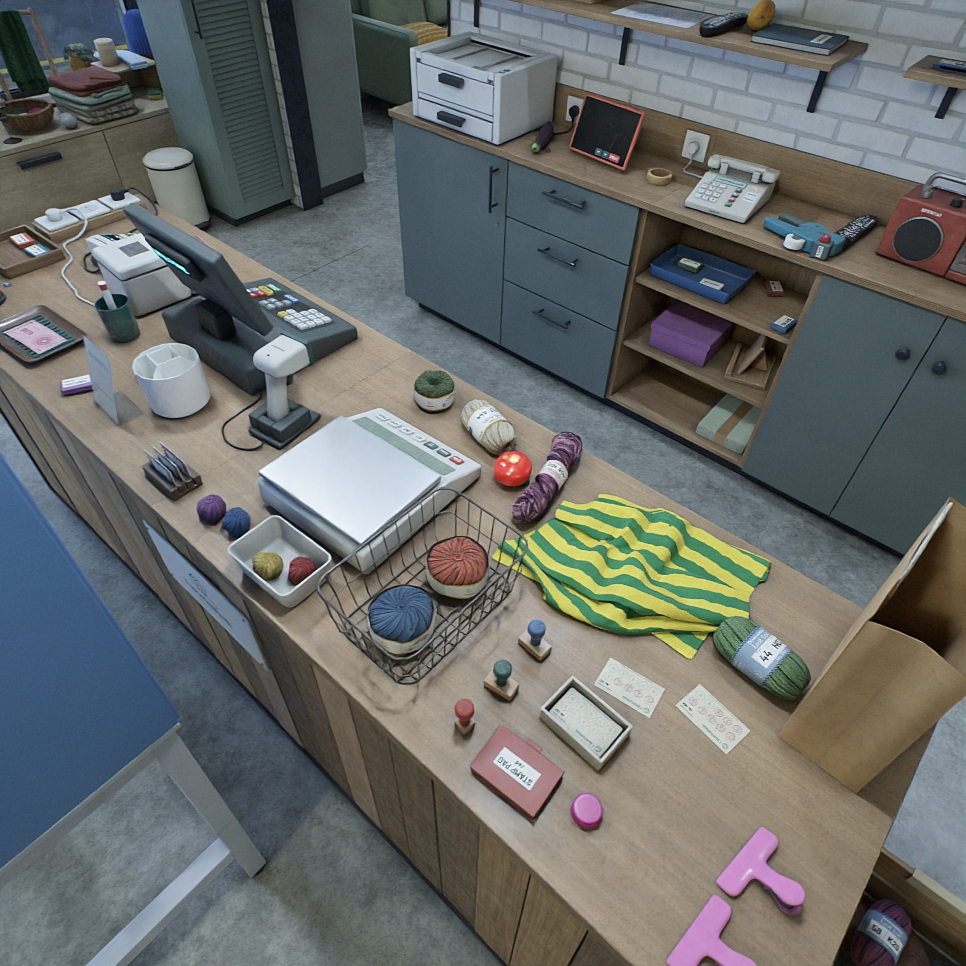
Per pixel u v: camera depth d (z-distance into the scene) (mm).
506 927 1258
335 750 1478
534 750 940
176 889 1434
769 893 842
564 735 956
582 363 2743
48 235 1900
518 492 1294
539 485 1248
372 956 1545
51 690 868
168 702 1063
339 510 1139
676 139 2342
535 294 2713
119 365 1543
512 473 1263
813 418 2194
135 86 3991
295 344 1311
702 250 2489
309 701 1379
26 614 786
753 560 1170
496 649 1063
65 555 794
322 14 3618
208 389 1456
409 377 1531
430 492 1134
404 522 1157
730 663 1054
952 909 1276
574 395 2918
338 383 1512
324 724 1403
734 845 878
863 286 1866
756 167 2090
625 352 2656
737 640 1015
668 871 856
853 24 1878
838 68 1951
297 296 1686
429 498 1191
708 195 2109
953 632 989
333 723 1334
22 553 745
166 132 3838
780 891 820
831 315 1981
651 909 828
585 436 2741
